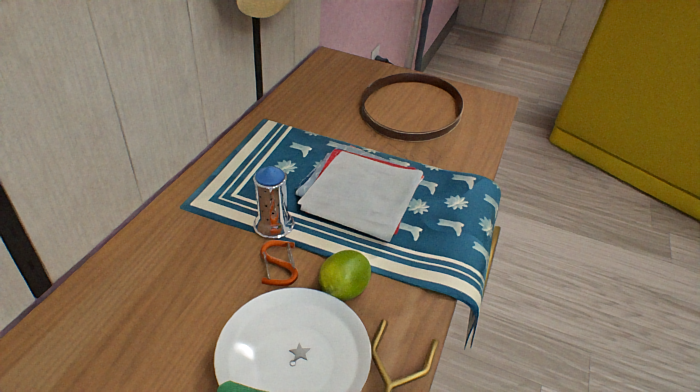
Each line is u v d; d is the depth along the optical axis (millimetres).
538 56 2679
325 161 784
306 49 1035
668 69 1640
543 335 1370
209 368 524
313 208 687
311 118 887
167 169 715
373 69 1041
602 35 1742
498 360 1302
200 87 729
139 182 666
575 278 1533
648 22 1627
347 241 671
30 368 510
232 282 609
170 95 670
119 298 579
